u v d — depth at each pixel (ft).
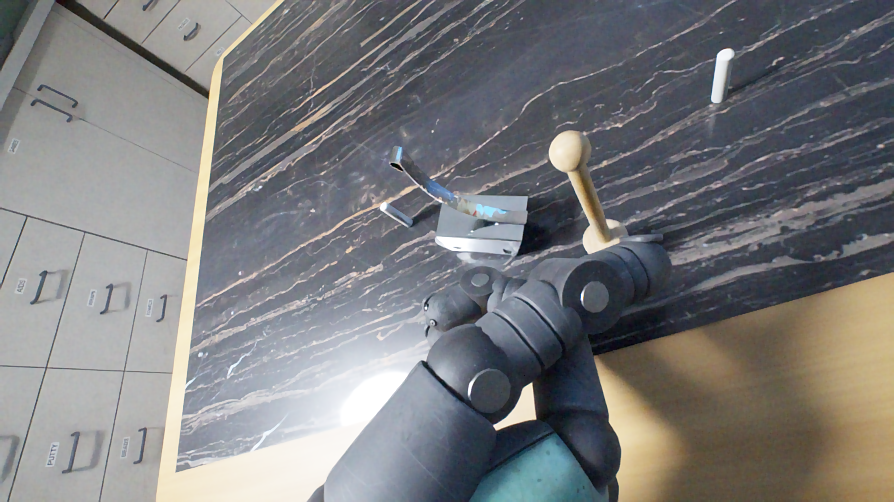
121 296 4.513
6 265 3.760
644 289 0.387
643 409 0.563
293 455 0.886
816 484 0.452
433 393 0.329
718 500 0.491
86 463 3.704
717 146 0.621
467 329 0.364
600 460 0.332
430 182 0.610
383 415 0.344
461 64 1.004
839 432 0.456
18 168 4.141
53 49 4.937
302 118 1.348
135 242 4.885
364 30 1.316
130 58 5.876
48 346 3.795
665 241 0.617
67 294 4.095
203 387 1.151
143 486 4.008
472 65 0.981
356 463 0.324
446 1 1.124
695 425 0.527
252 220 1.307
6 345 3.549
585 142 0.356
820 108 0.565
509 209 0.681
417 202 0.930
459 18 1.068
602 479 0.334
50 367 3.751
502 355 0.342
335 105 1.262
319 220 1.111
